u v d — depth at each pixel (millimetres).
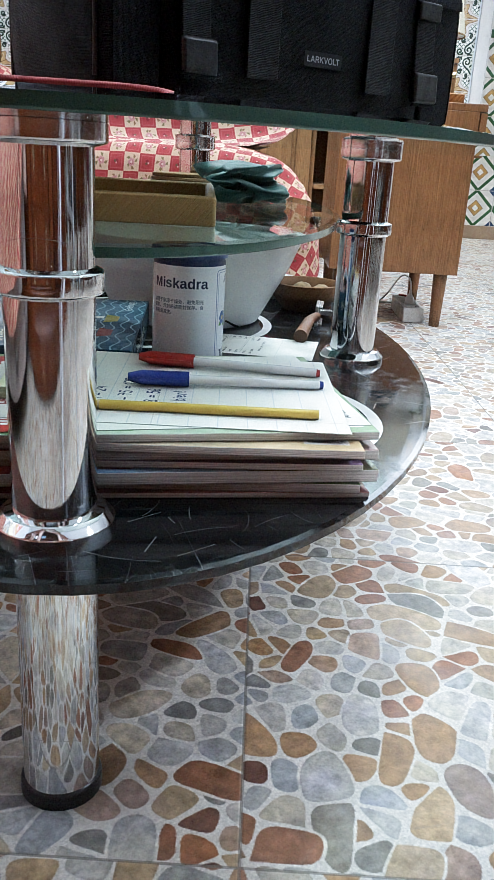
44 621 476
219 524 491
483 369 1722
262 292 1020
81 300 421
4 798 530
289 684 661
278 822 524
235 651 701
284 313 1154
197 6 544
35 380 426
